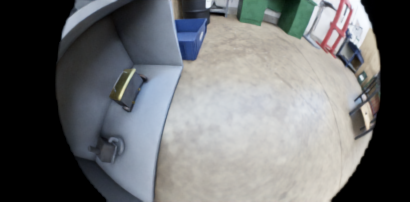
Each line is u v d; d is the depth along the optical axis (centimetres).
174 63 48.3
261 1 97.9
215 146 34.2
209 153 32.2
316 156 24.7
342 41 119.8
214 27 107.4
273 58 75.4
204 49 75.0
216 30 101.4
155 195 15.0
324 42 132.5
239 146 34.5
